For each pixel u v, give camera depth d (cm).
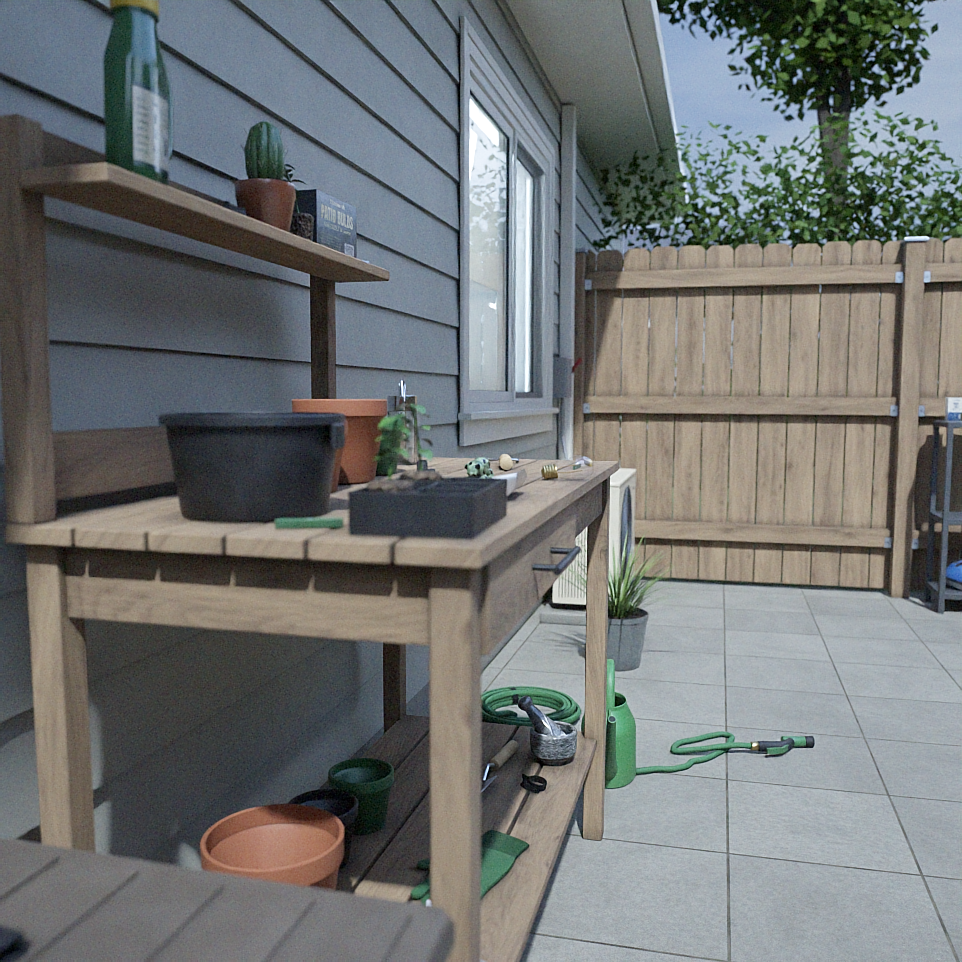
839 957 159.6
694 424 477.0
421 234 250.7
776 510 470.5
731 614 417.0
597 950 162.1
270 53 165.3
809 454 463.9
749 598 450.5
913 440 442.9
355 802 146.3
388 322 228.6
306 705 186.9
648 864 192.5
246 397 160.4
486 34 313.6
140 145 101.5
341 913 73.3
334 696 200.3
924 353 445.9
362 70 206.8
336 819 125.3
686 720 279.4
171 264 137.9
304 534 92.0
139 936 69.7
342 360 199.5
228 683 156.3
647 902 177.8
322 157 188.5
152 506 114.9
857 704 293.7
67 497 105.3
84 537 95.7
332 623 93.0
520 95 366.5
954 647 361.1
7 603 107.4
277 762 176.1
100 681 124.4
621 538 398.9
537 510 112.5
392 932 70.7
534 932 167.6
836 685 313.4
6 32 103.5
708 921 171.1
